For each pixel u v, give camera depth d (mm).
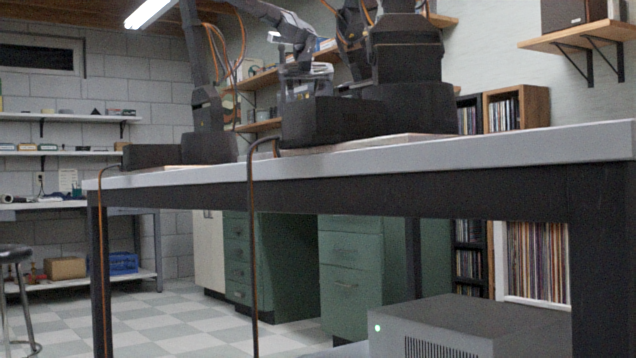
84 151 4647
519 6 2472
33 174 4634
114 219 4987
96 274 1532
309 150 678
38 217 4649
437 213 513
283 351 2815
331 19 3626
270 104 4306
